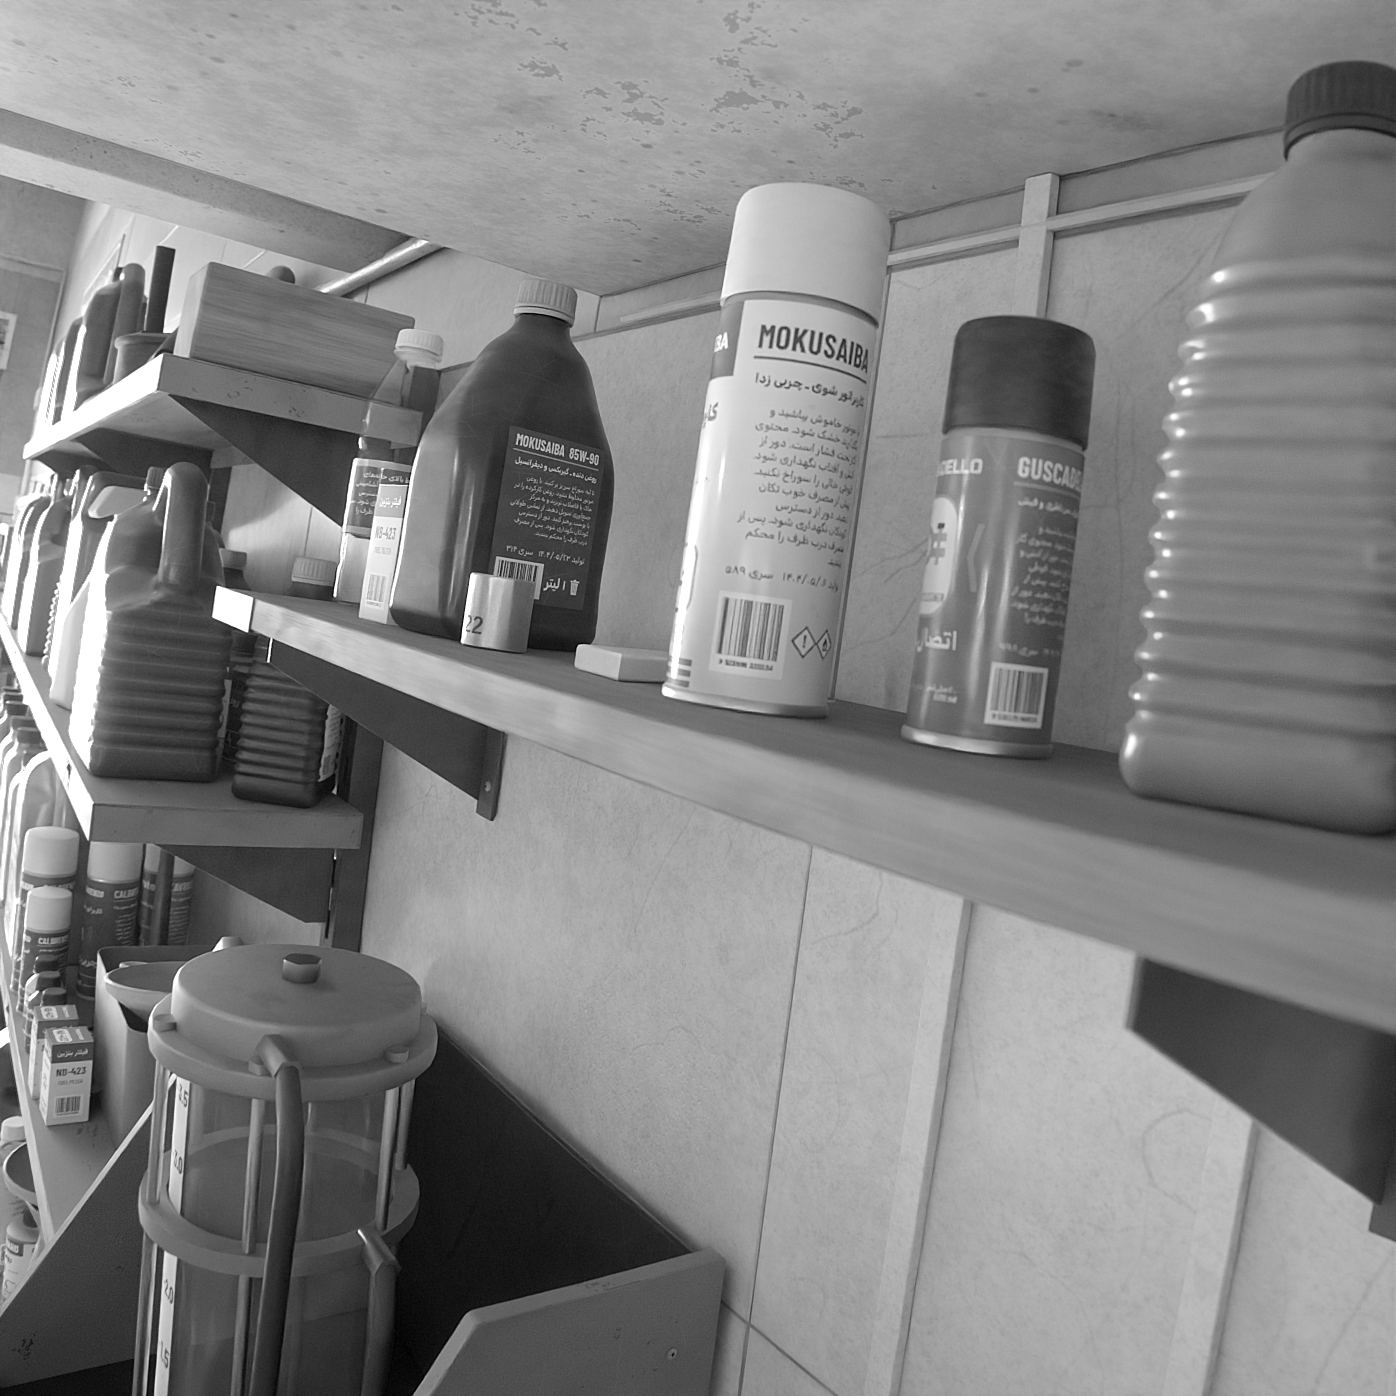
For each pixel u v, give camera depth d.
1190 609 0.295
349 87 0.519
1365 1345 0.338
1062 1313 0.424
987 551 0.378
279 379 0.922
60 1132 0.951
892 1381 0.472
